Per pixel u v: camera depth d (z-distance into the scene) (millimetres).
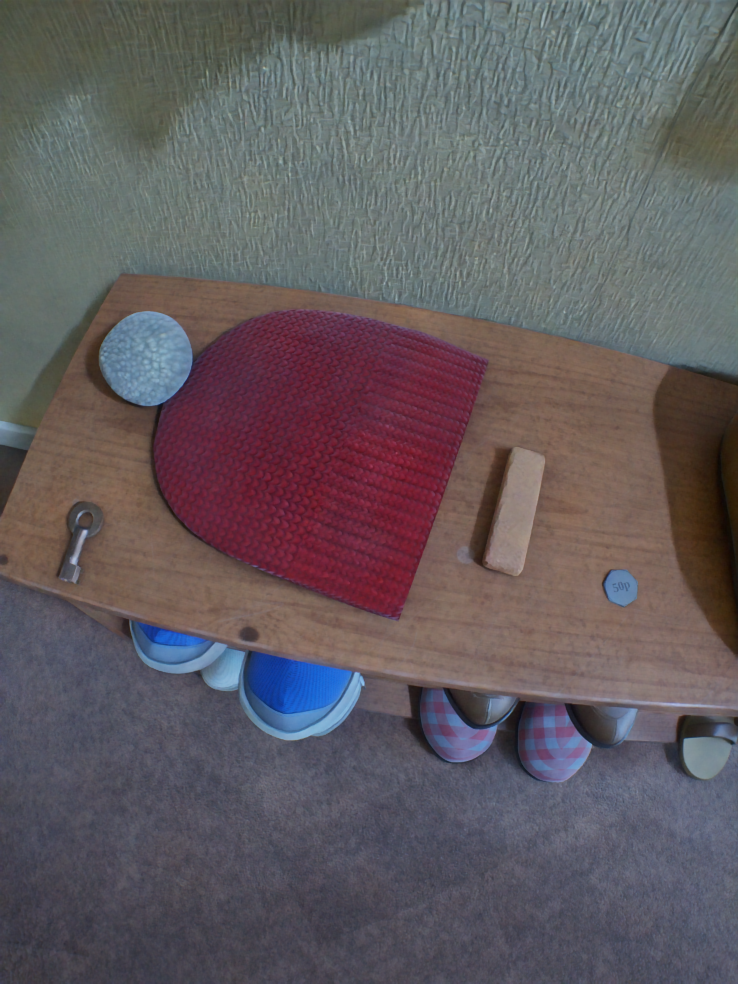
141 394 383
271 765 715
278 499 365
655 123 297
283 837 671
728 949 622
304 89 323
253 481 370
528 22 262
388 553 355
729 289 398
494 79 298
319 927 618
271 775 708
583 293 446
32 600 782
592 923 630
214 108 341
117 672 751
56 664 745
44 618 773
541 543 387
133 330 371
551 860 670
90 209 434
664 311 440
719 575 383
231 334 435
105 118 351
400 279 474
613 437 428
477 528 389
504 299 472
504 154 348
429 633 357
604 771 728
